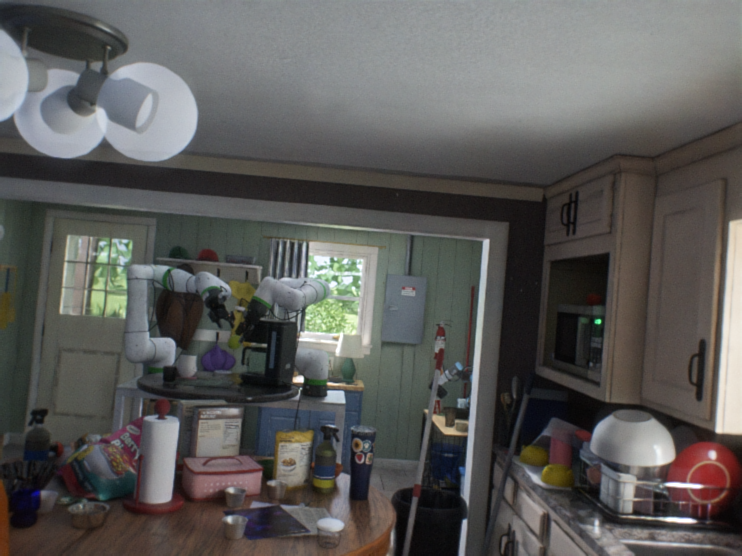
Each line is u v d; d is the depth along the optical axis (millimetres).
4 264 5484
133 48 1682
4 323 5457
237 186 3127
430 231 3164
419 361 6032
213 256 5772
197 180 3117
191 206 3103
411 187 3164
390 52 1561
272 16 1409
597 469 2232
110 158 3086
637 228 2398
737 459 2134
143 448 2295
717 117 1849
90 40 1551
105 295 5896
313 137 2505
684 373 2077
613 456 2125
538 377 3184
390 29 1426
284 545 2065
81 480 2388
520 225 3198
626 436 2120
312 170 3117
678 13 1240
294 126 2358
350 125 2278
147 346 3515
